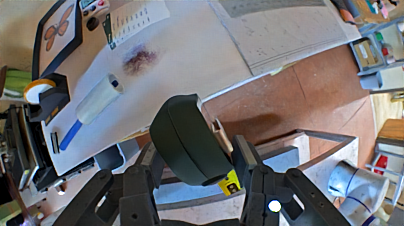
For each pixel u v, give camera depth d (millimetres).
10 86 172
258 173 67
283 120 1076
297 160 833
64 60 221
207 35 239
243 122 1060
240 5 235
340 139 589
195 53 239
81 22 213
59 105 220
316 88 1085
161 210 430
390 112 1235
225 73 243
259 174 66
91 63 228
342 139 572
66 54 209
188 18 235
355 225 195
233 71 244
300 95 1078
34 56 183
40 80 142
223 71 243
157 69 237
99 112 205
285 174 66
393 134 839
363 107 1144
